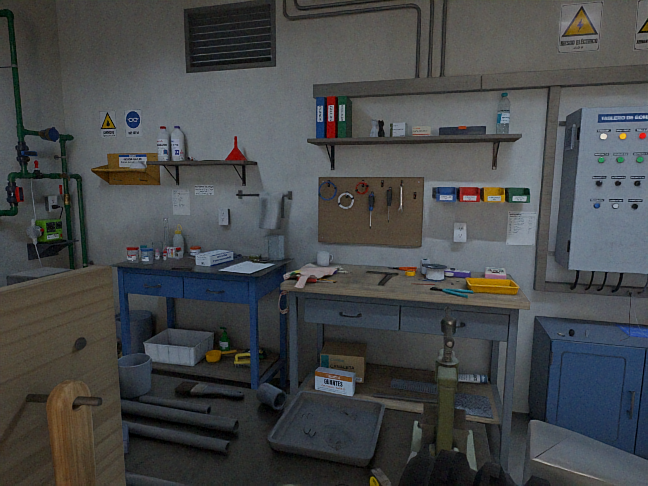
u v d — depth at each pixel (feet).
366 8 8.024
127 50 9.695
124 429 2.762
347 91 8.187
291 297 7.255
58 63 10.198
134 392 3.351
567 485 0.196
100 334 1.027
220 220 9.421
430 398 7.509
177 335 9.753
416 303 6.675
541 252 7.703
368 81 8.054
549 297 7.923
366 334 9.010
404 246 8.542
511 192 7.800
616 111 6.485
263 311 9.615
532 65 7.500
